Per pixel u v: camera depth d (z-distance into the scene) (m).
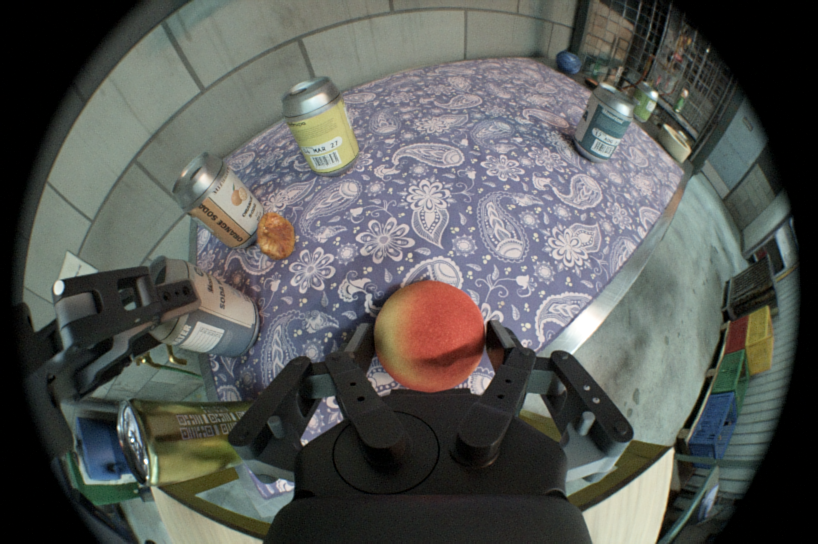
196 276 0.127
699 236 0.994
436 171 0.250
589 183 0.229
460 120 0.286
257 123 0.343
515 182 0.235
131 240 0.300
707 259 0.913
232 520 0.175
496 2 0.249
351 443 0.061
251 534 0.155
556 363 0.087
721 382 0.458
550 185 0.230
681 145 0.208
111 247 0.256
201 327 0.129
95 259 0.224
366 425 0.059
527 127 0.273
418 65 0.396
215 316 0.141
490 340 0.134
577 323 0.177
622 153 0.249
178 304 0.094
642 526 0.088
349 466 0.053
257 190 0.280
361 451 0.058
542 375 0.092
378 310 0.201
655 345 0.841
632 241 0.196
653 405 0.730
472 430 0.054
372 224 0.232
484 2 0.250
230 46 0.172
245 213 0.205
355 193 0.250
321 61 0.299
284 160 0.296
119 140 0.138
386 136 0.284
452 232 0.219
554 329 0.178
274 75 0.276
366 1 0.208
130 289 0.065
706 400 0.522
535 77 0.354
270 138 0.333
